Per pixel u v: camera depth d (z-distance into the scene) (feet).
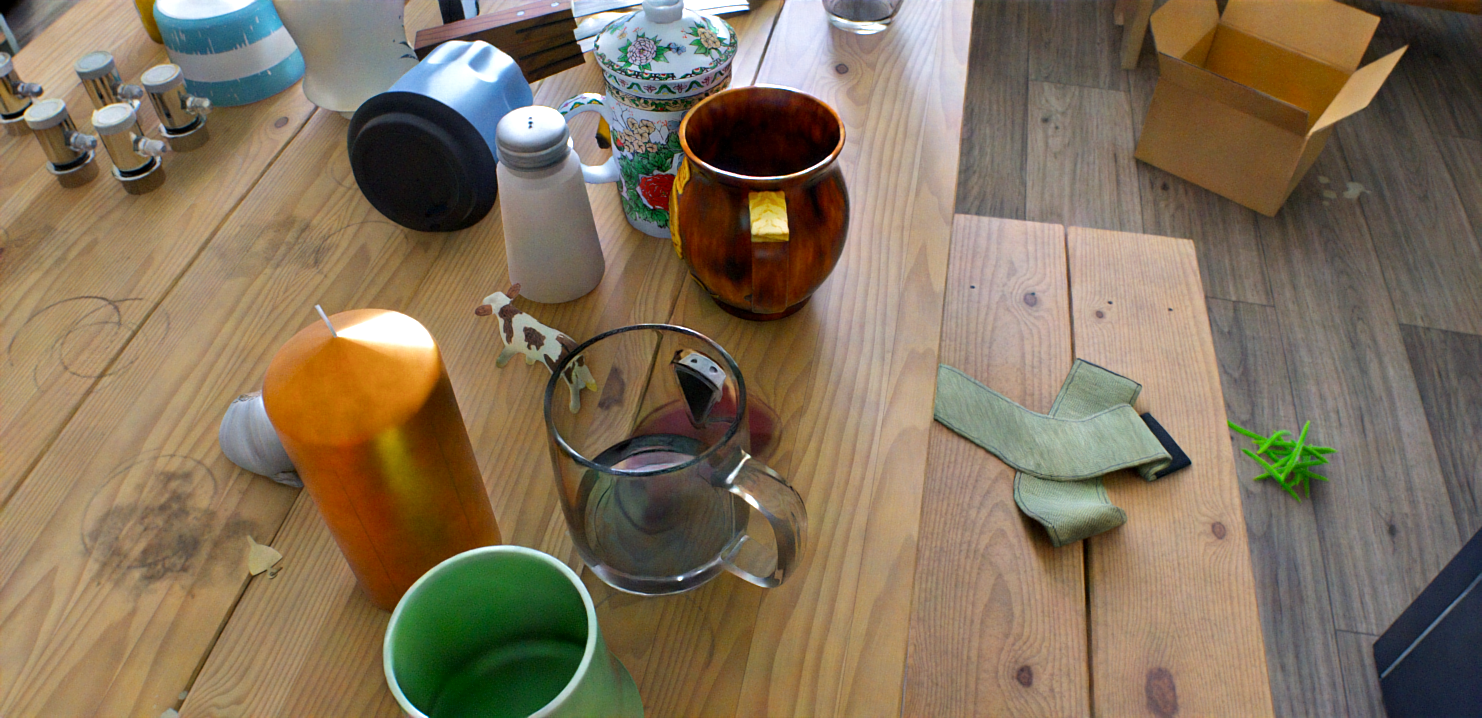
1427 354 5.256
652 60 1.820
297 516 1.660
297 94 2.482
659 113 1.875
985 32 7.356
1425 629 3.693
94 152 2.248
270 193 2.222
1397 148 6.484
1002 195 6.105
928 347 1.911
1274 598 4.305
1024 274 3.505
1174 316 3.373
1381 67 5.675
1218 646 2.582
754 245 1.626
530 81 2.420
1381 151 6.457
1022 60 7.108
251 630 1.521
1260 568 4.404
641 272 2.046
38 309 1.984
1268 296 5.541
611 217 2.159
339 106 2.302
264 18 2.360
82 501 1.675
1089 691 2.565
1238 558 2.755
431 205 2.029
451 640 1.341
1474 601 3.402
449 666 1.375
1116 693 2.501
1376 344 5.303
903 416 1.802
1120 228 5.911
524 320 1.757
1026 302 3.414
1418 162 6.387
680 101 1.858
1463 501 4.628
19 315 1.973
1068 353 3.261
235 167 2.287
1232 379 5.137
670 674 1.482
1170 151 6.165
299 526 1.647
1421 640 3.708
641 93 1.850
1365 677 4.053
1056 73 7.002
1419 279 5.644
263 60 2.407
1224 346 5.289
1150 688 2.509
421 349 1.297
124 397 1.829
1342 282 5.621
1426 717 3.596
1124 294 3.441
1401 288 5.593
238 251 2.095
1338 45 6.006
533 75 2.413
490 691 1.436
